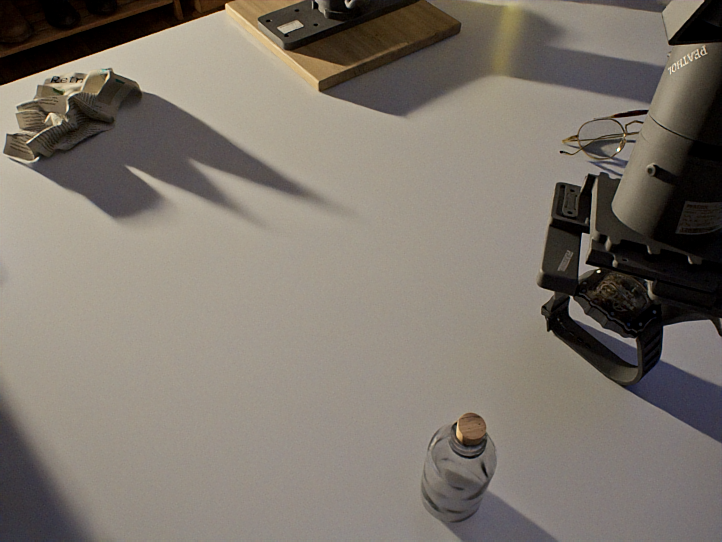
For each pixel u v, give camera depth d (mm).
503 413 441
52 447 424
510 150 620
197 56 724
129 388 453
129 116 653
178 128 640
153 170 600
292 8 746
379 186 587
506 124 646
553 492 406
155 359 468
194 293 507
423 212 566
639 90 684
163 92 679
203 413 440
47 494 404
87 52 2036
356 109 661
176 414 440
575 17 781
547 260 346
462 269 524
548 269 340
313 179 593
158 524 392
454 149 621
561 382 457
